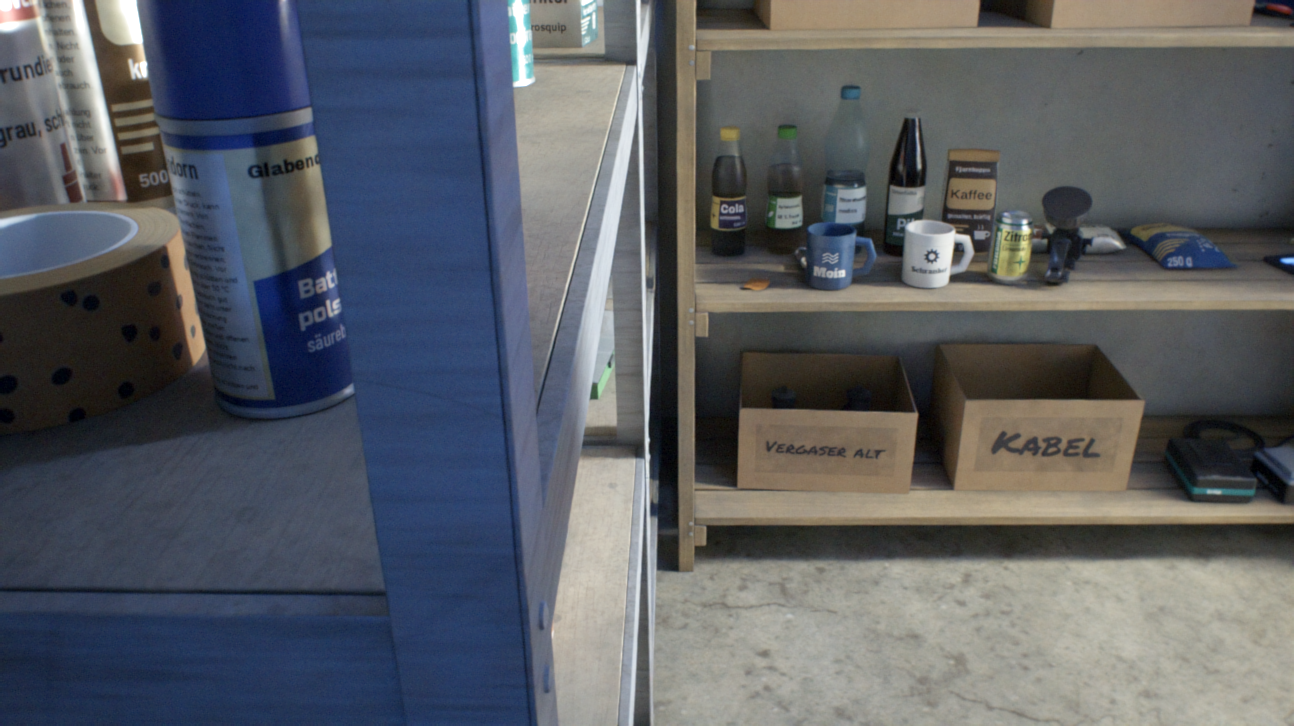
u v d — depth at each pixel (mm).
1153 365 2146
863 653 1718
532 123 776
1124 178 1980
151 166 562
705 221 2040
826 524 1879
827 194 1858
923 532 2030
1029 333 2123
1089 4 1558
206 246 330
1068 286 1739
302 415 357
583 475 1167
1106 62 1889
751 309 1703
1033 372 2102
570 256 502
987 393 2126
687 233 1647
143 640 265
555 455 333
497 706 268
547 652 290
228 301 336
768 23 1609
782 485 1953
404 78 200
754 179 2001
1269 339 2114
